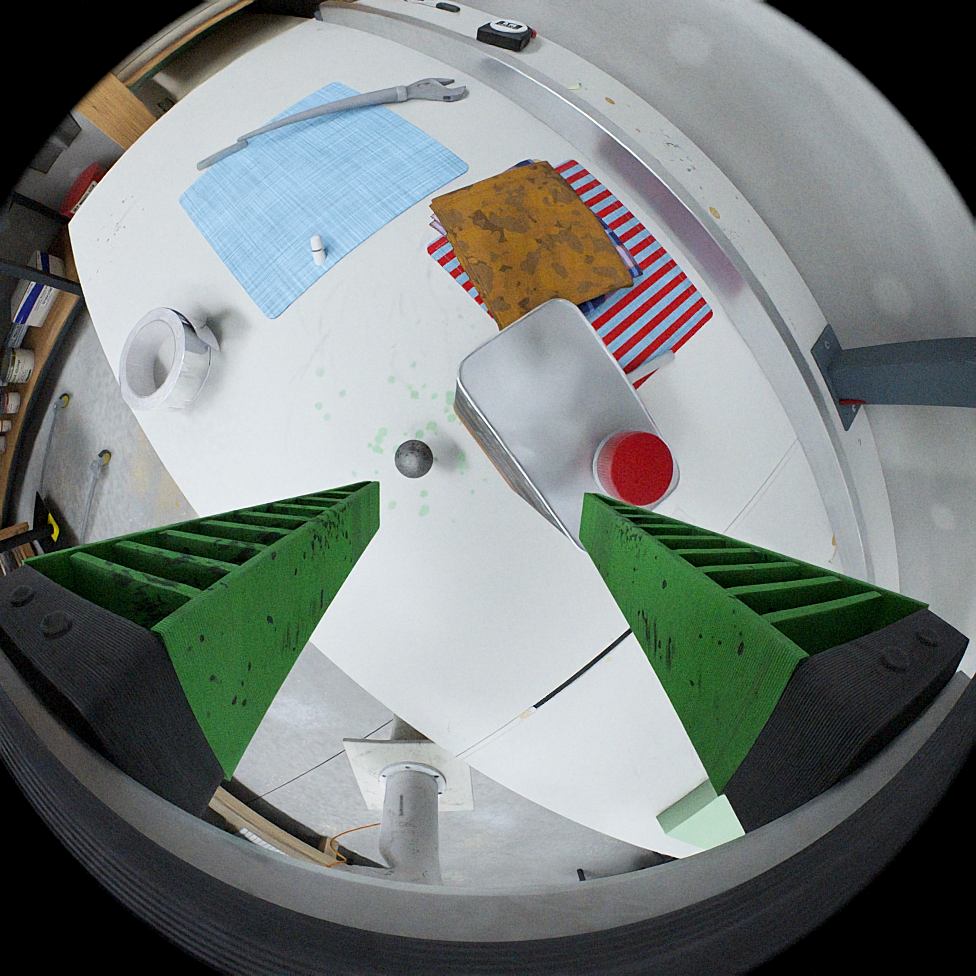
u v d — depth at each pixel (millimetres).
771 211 343
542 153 328
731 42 127
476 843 1488
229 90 258
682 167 340
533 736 409
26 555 955
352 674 380
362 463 355
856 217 217
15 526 927
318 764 1345
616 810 448
